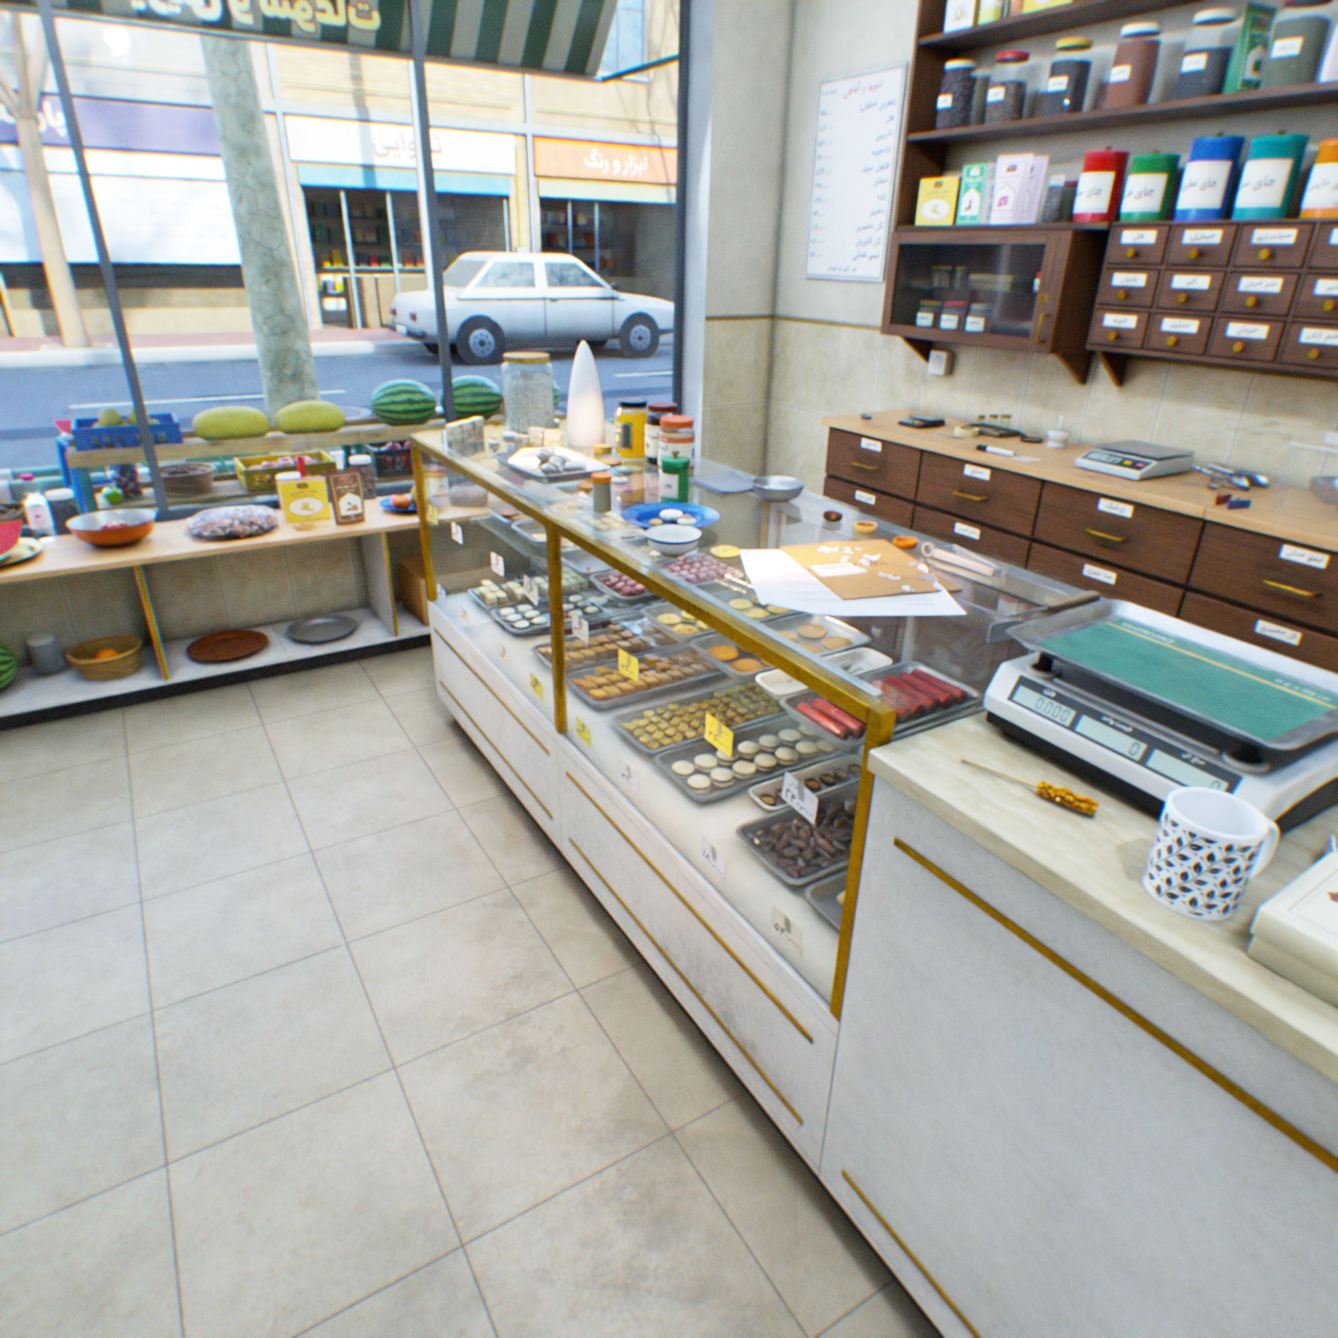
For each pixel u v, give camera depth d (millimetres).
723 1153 1581
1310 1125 727
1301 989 735
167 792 2585
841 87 3548
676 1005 1889
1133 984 845
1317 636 2106
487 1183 1522
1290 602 2141
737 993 1556
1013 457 2774
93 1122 1614
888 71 3336
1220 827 841
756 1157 1575
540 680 2313
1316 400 2381
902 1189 1249
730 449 4379
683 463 1879
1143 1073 857
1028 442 2996
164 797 2562
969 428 3113
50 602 3104
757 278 4093
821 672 1178
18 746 2804
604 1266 1401
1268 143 2206
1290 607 2144
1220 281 2346
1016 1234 1063
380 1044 1783
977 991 1032
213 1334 1304
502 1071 1730
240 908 2140
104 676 3031
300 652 3280
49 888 2193
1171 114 2431
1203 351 2421
